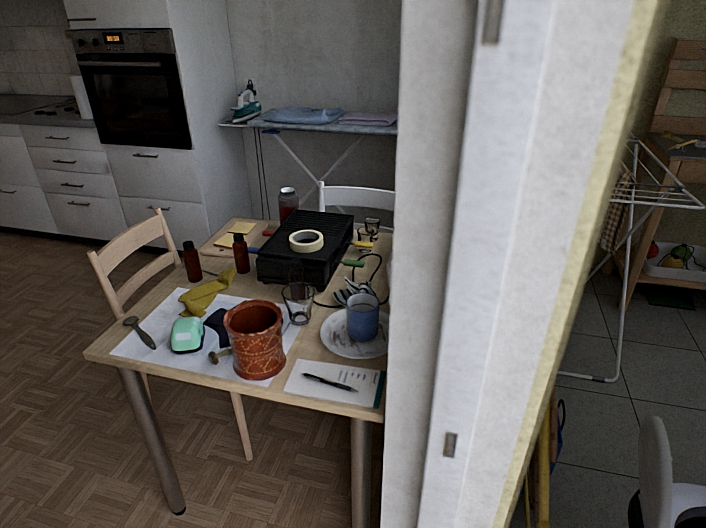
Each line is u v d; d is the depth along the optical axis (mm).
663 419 1810
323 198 1894
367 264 1438
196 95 2438
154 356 1087
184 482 1613
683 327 2299
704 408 1852
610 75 478
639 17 446
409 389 787
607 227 1859
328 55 2598
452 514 845
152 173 2630
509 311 656
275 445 1743
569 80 491
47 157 2783
